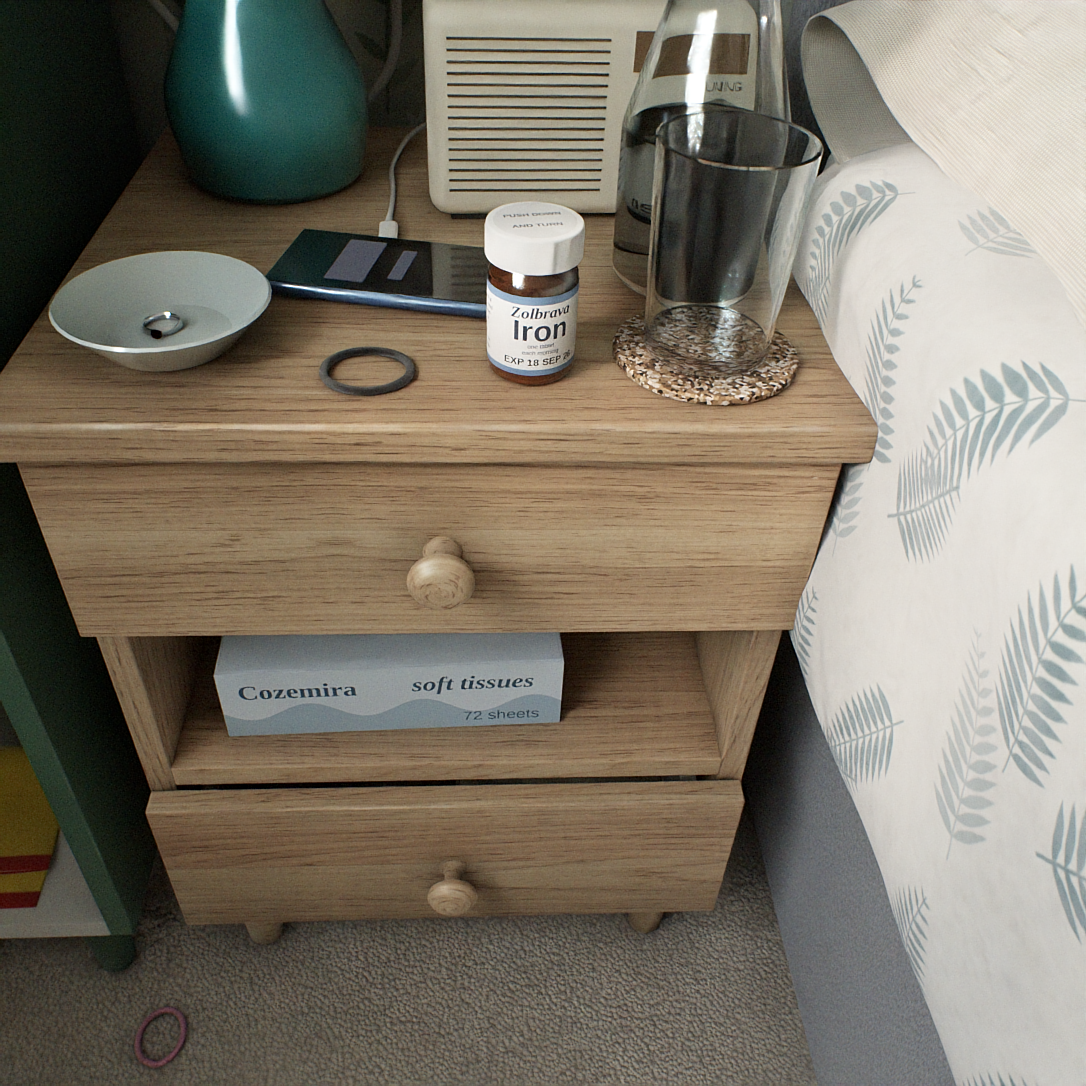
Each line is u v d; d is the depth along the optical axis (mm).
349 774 679
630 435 471
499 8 558
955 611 401
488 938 864
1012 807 356
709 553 538
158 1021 801
